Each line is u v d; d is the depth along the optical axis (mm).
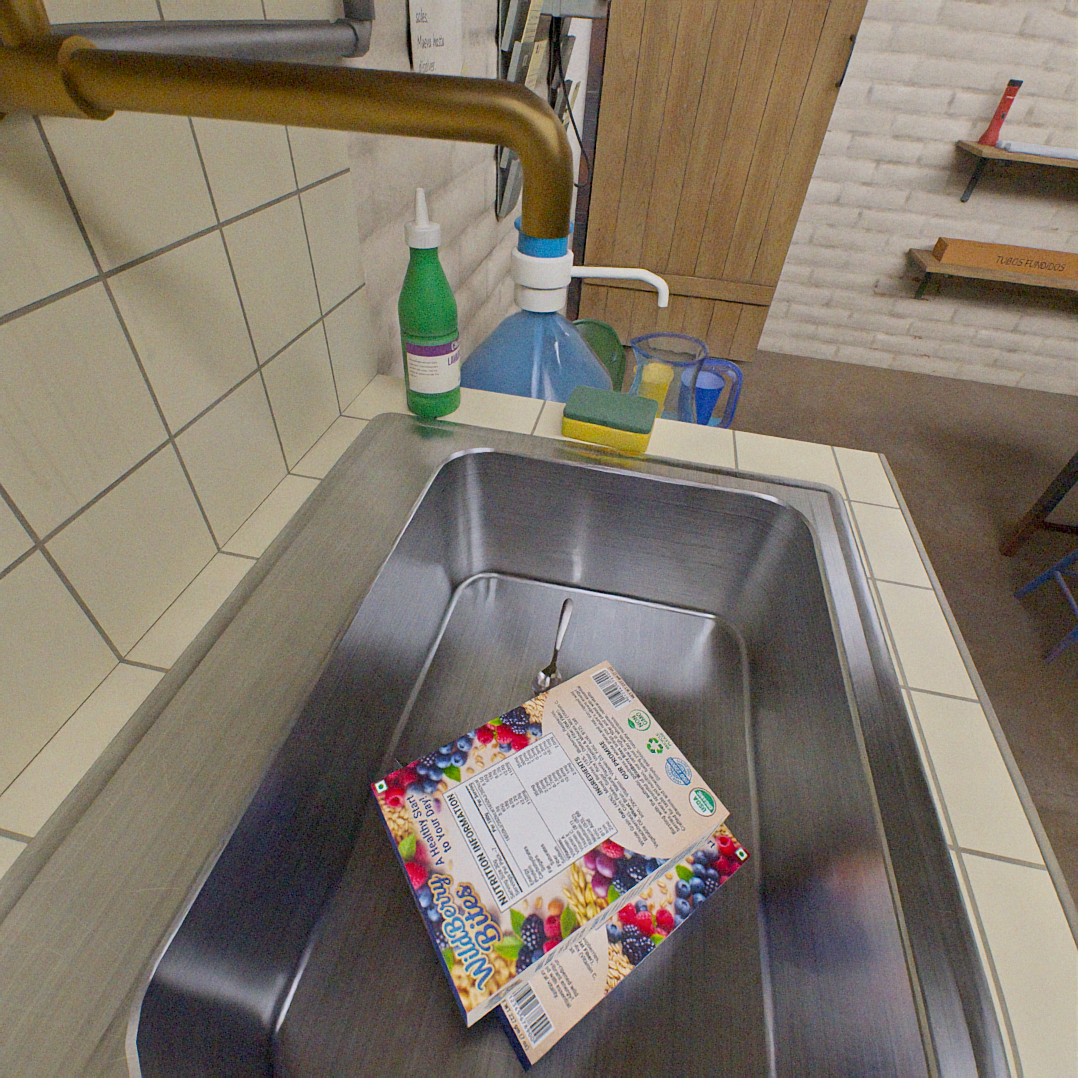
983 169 2296
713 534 612
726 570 636
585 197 2454
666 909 399
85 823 315
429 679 593
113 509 366
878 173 2370
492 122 193
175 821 319
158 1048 268
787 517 568
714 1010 406
